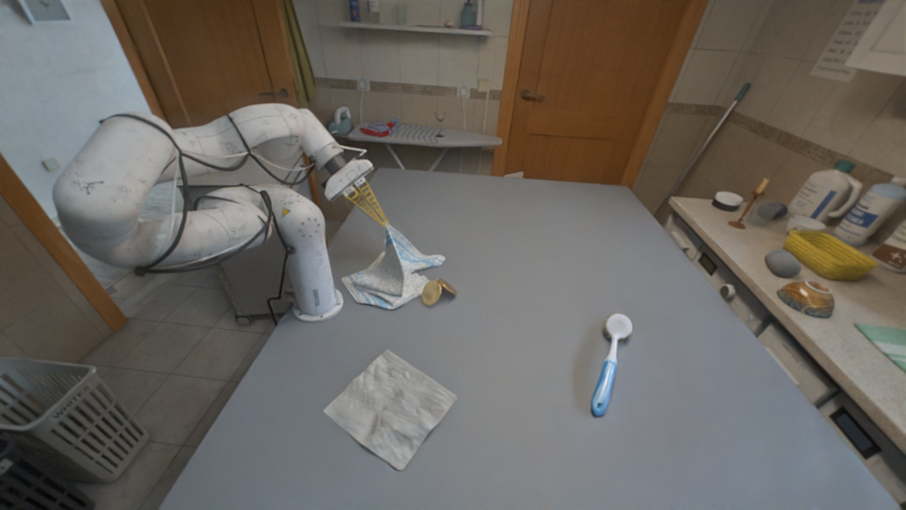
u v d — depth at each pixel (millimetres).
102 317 1754
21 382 1218
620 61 2010
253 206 647
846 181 1203
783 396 731
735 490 578
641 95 2097
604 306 934
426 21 1979
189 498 532
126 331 1828
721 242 1164
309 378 712
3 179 1329
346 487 555
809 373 847
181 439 1397
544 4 1881
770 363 802
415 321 856
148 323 1880
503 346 805
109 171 453
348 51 2112
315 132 779
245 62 1780
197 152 557
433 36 2020
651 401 707
